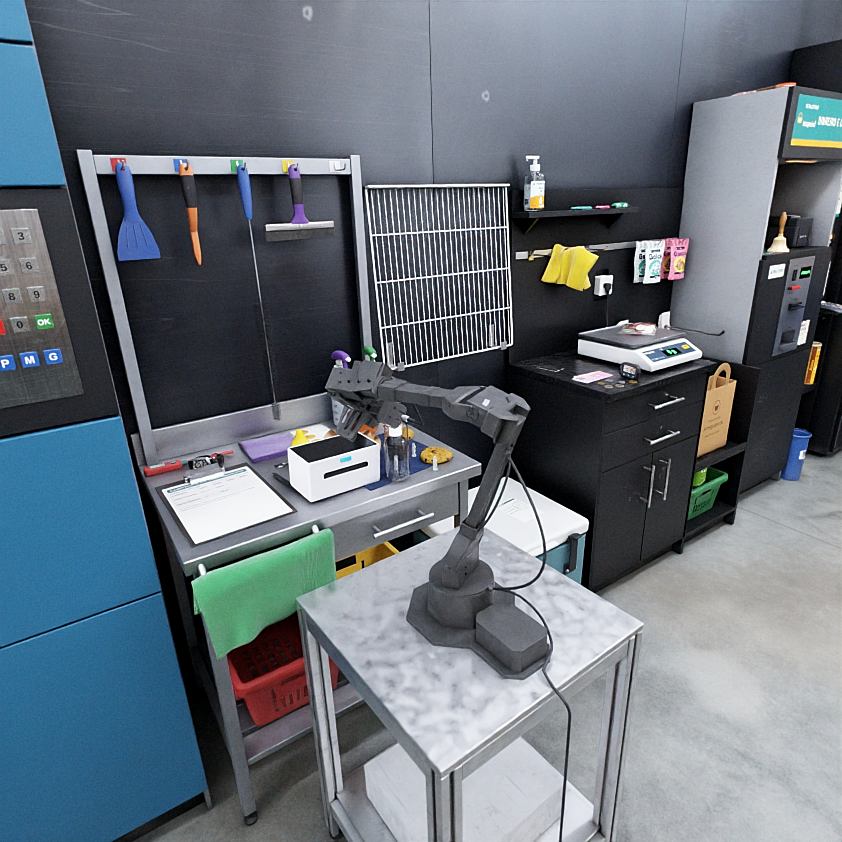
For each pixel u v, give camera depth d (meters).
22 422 0.982
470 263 1.973
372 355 1.690
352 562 2.046
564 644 1.010
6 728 1.101
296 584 1.202
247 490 1.362
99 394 1.037
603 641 1.014
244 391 1.648
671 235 2.520
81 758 1.203
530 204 1.949
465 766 0.827
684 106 2.363
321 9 1.481
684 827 1.377
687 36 2.259
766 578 2.259
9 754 1.118
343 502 1.302
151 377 1.497
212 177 1.447
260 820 1.424
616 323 2.475
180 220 1.433
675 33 2.218
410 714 0.881
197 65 1.362
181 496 1.343
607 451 1.919
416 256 1.844
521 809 1.180
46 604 1.080
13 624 1.057
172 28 1.314
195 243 1.412
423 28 1.648
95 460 1.058
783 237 2.398
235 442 1.657
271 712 1.449
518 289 2.104
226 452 1.563
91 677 1.167
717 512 2.552
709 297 2.505
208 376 1.579
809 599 2.135
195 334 1.529
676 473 2.216
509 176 1.963
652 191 2.369
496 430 0.881
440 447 1.534
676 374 1.989
